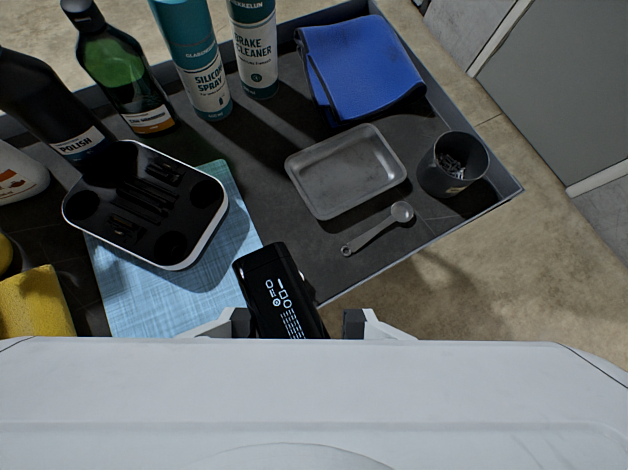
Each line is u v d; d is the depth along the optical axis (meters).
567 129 1.465
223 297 0.429
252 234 0.460
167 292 0.425
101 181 0.413
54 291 0.387
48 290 0.383
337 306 1.315
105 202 0.405
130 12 1.685
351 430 0.070
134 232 0.390
